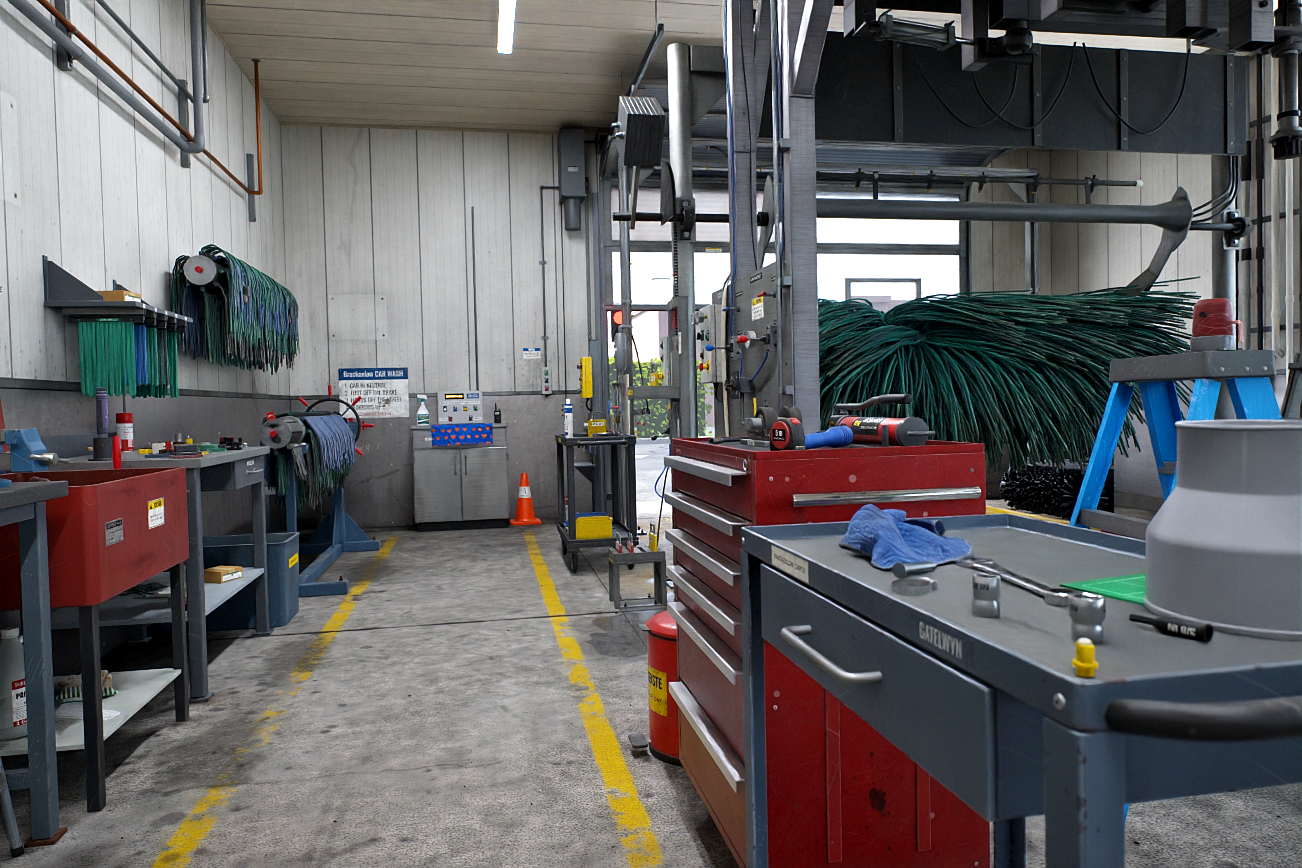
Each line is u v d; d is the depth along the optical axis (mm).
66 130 3541
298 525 7550
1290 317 6185
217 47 5673
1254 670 576
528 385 7894
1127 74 4897
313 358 7541
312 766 2533
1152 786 677
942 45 3874
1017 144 4792
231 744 2716
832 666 850
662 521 7626
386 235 7631
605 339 7903
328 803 2291
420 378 7714
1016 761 654
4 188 3063
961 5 4021
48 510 2216
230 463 3571
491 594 4808
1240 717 481
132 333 3448
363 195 7587
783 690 1552
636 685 3194
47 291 3330
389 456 7679
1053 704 576
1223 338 1863
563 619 4207
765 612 1164
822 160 7932
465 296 7770
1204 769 686
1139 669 643
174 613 2913
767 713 1547
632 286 8000
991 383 5626
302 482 5172
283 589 4189
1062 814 571
